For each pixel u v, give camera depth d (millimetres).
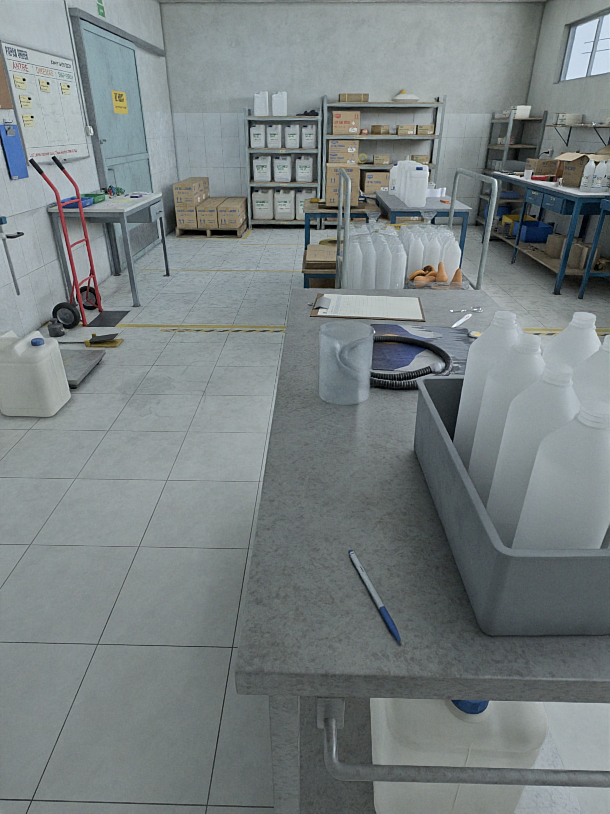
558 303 4435
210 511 2035
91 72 4582
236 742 1273
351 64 6964
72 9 4248
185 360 3342
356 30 6782
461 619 574
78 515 2012
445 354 1193
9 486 2173
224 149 7502
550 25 6429
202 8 6708
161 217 4980
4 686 1399
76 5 4394
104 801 1161
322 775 1029
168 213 7230
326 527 704
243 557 1818
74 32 4335
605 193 4315
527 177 5414
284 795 693
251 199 7773
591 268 4650
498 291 4754
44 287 3935
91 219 4592
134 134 5685
